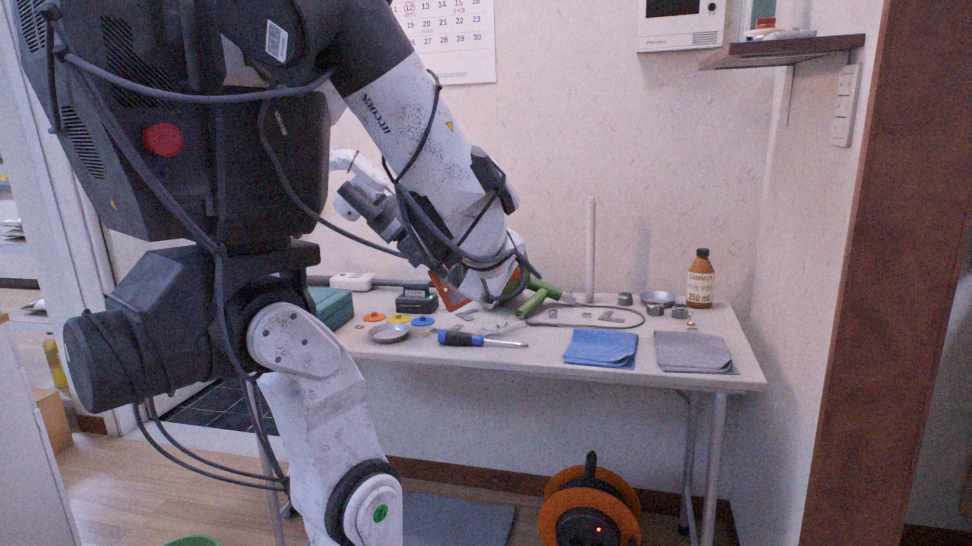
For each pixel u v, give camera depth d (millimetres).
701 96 1344
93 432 2311
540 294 1402
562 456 1748
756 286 1400
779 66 1144
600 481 1481
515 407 1741
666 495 1685
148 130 535
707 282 1352
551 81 1426
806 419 979
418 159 571
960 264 761
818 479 904
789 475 1066
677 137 1386
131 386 615
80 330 593
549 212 1528
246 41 495
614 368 1090
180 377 657
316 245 749
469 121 1513
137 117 538
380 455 919
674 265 1481
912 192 751
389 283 1624
